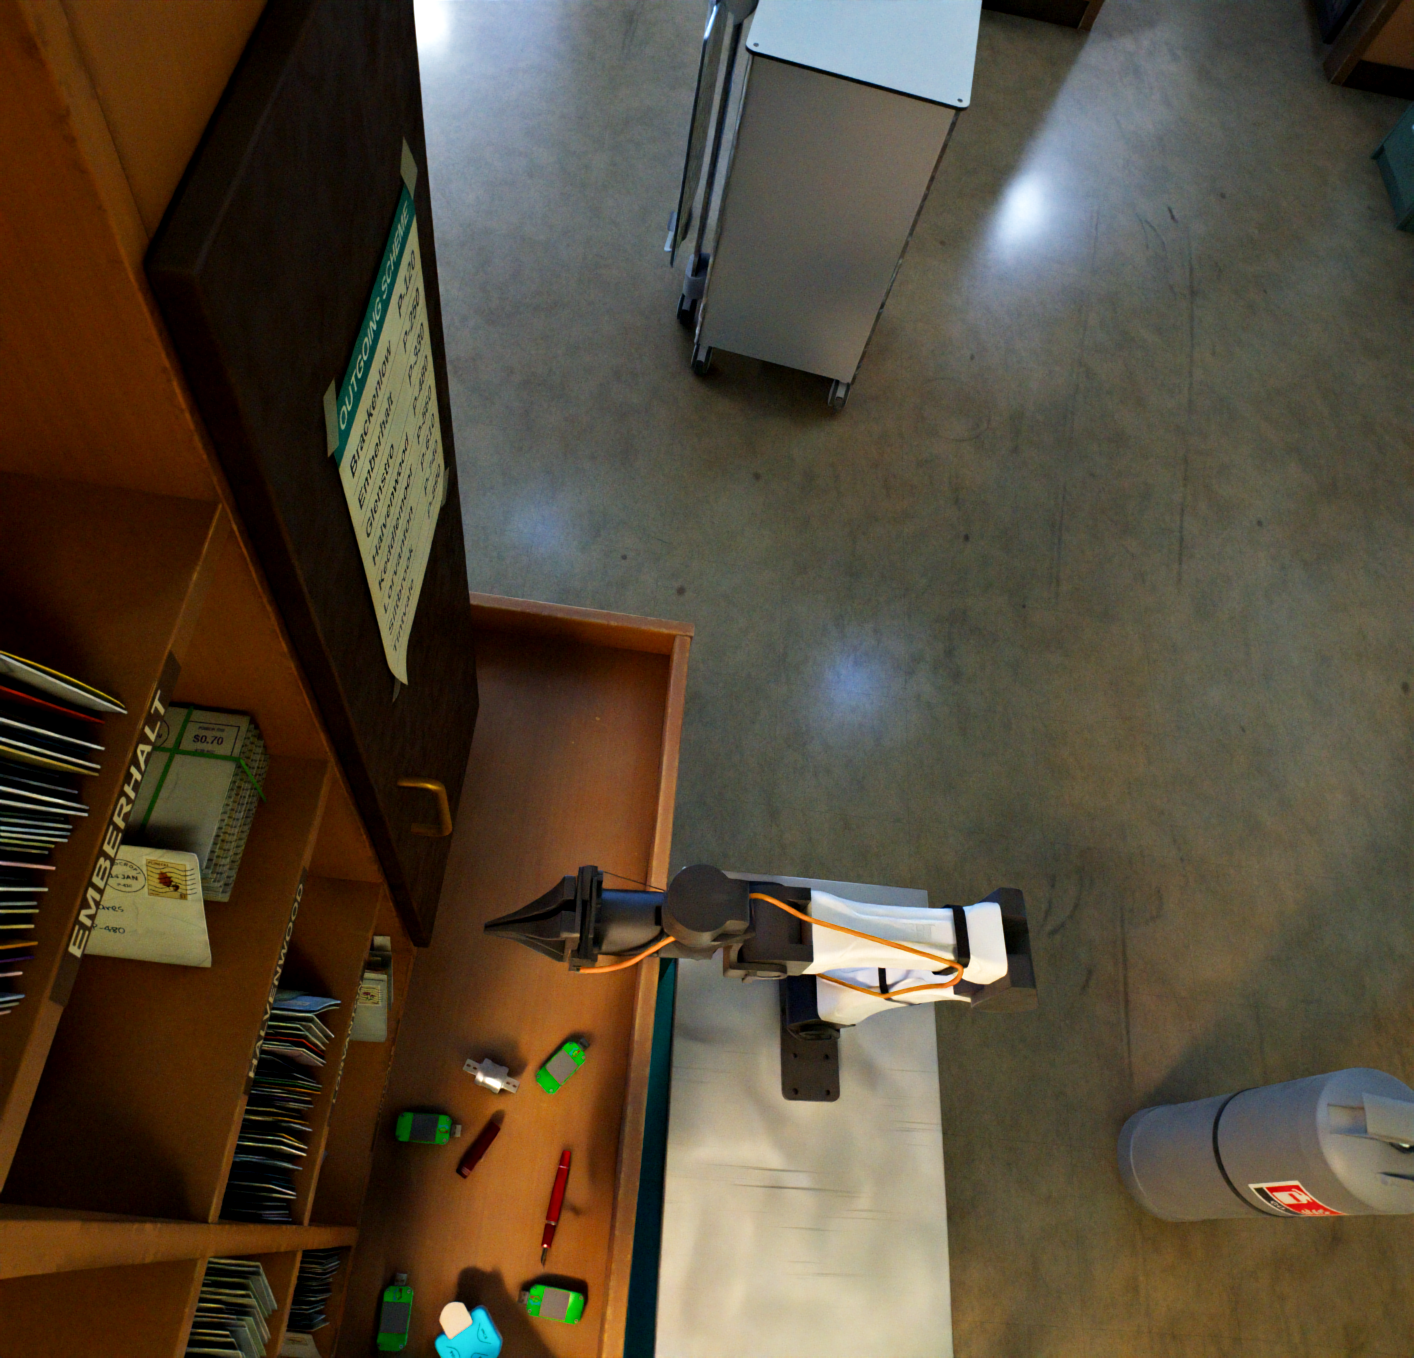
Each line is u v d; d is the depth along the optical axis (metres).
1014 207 3.339
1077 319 3.142
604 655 1.520
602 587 2.468
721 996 1.326
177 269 0.360
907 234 2.356
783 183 2.309
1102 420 2.964
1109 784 2.428
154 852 0.602
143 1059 0.630
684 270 2.992
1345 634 2.739
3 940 0.362
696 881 0.879
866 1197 1.246
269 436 0.452
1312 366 3.205
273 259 0.428
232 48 0.411
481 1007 1.274
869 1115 1.288
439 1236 1.159
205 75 0.391
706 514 2.613
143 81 0.346
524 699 1.469
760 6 2.126
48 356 0.396
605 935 0.917
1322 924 2.345
